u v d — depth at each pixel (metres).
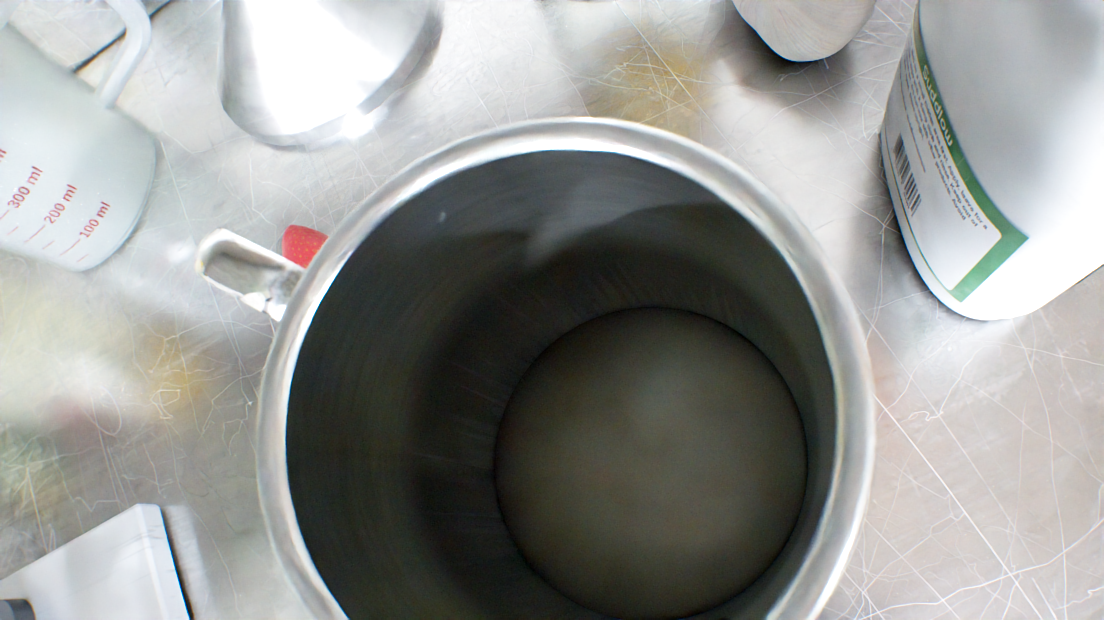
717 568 0.175
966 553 0.164
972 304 0.167
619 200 0.112
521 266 0.142
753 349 0.189
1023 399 0.170
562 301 0.177
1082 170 0.101
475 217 0.113
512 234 0.126
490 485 0.193
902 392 0.181
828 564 0.069
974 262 0.148
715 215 0.096
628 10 0.241
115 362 0.263
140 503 0.240
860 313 0.190
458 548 0.145
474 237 0.120
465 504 0.166
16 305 0.296
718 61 0.226
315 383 0.102
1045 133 0.104
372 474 0.119
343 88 0.249
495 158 0.096
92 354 0.269
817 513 0.082
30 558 0.250
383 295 0.113
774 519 0.174
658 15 0.237
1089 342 0.168
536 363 0.205
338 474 0.107
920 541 0.168
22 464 0.265
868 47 0.212
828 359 0.077
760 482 0.178
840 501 0.071
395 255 0.108
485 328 0.159
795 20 0.192
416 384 0.139
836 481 0.072
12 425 0.274
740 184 0.084
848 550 0.069
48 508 0.254
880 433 0.179
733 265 0.117
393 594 0.101
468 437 0.177
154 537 0.223
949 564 0.164
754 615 0.085
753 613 0.089
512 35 0.252
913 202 0.170
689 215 0.105
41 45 0.311
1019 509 0.162
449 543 0.142
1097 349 0.167
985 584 0.160
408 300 0.121
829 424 0.086
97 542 0.224
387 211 0.098
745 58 0.223
